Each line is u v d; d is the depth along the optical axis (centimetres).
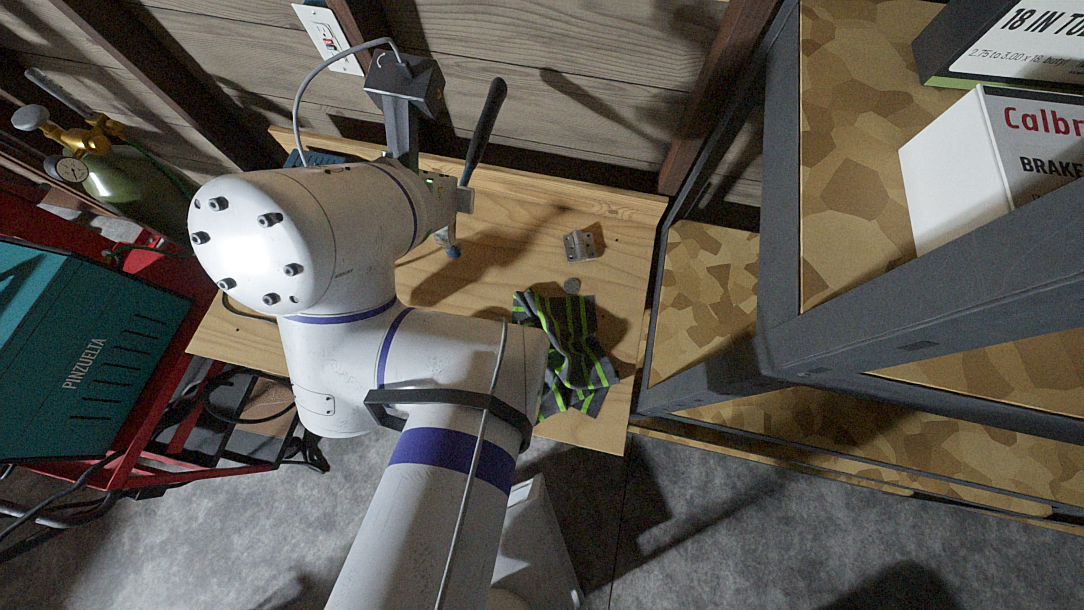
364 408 35.3
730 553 140.2
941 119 29.8
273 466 135.5
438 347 31.8
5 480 149.7
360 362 31.7
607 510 145.1
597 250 86.5
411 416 29.5
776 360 29.5
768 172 38.8
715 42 56.9
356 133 99.2
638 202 81.8
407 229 35.0
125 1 76.5
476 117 84.7
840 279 29.4
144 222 93.7
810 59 37.4
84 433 82.8
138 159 87.8
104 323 82.2
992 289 15.2
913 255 30.1
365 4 61.3
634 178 91.8
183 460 113.1
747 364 34.0
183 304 97.9
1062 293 13.4
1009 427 30.6
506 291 83.2
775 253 33.8
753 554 140.0
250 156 111.6
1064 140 25.5
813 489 147.3
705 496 146.6
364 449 152.9
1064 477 66.5
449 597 21.4
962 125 28.0
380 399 30.4
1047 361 27.2
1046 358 27.3
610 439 72.7
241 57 83.6
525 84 73.8
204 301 102.0
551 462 151.0
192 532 143.3
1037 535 141.7
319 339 30.9
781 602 135.0
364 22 61.9
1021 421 28.5
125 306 85.4
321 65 31.4
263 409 143.6
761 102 66.6
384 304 33.3
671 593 136.1
